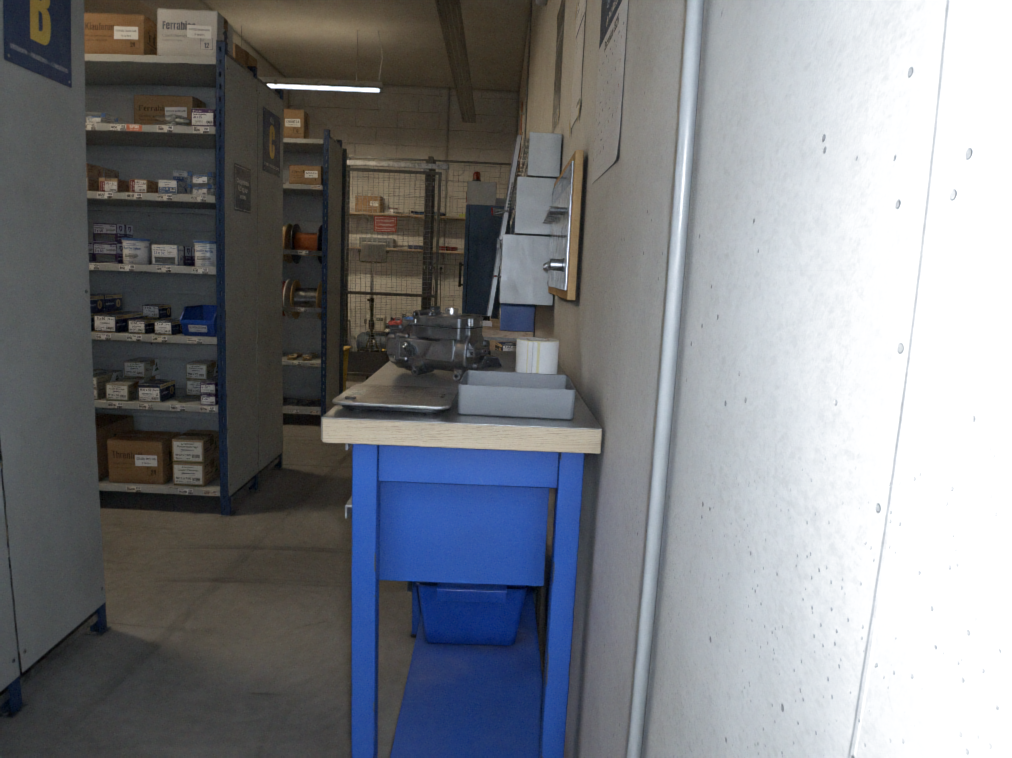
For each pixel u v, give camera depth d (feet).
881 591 0.991
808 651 1.207
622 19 3.432
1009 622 0.735
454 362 4.728
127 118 10.345
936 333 0.892
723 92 1.817
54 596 5.870
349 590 7.922
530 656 5.537
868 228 1.072
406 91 26.725
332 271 15.775
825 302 1.209
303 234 15.641
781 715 1.299
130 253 9.533
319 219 16.386
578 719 3.943
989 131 0.800
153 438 10.119
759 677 1.415
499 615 5.581
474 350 4.667
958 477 0.836
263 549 8.923
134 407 9.747
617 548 3.030
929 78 0.920
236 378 10.092
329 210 15.211
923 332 0.921
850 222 1.130
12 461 5.281
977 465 0.803
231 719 5.522
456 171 27.242
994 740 0.743
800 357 1.301
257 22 20.087
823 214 1.227
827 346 1.195
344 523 9.996
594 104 4.427
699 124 2.034
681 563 2.032
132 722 5.389
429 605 5.544
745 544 1.536
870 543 1.028
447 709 4.799
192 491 9.956
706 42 1.986
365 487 3.603
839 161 1.173
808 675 1.201
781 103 1.430
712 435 1.804
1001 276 0.775
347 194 21.615
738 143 1.689
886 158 1.025
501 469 3.634
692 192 2.085
